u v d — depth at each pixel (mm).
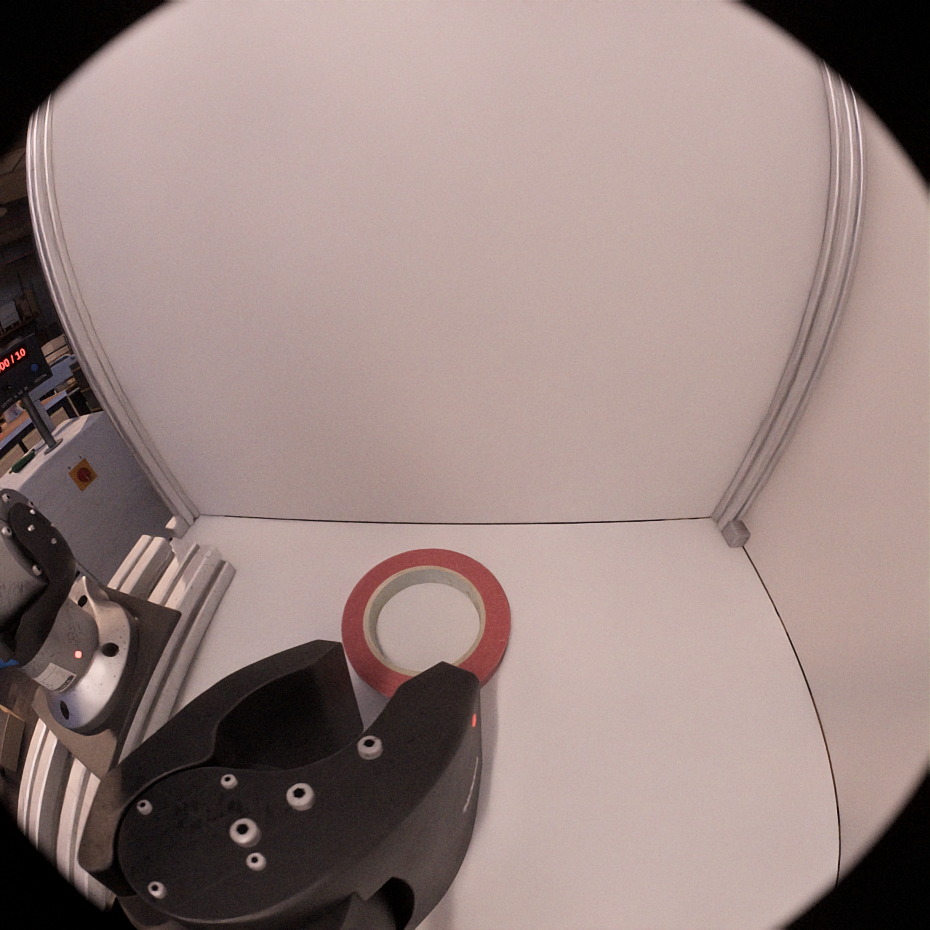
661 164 104
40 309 5233
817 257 108
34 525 92
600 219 130
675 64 62
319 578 251
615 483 247
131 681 131
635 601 215
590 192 122
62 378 713
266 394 213
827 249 98
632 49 63
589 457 233
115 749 95
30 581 80
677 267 139
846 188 62
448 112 101
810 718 114
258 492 284
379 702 176
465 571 229
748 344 159
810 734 106
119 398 207
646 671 175
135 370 197
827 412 141
